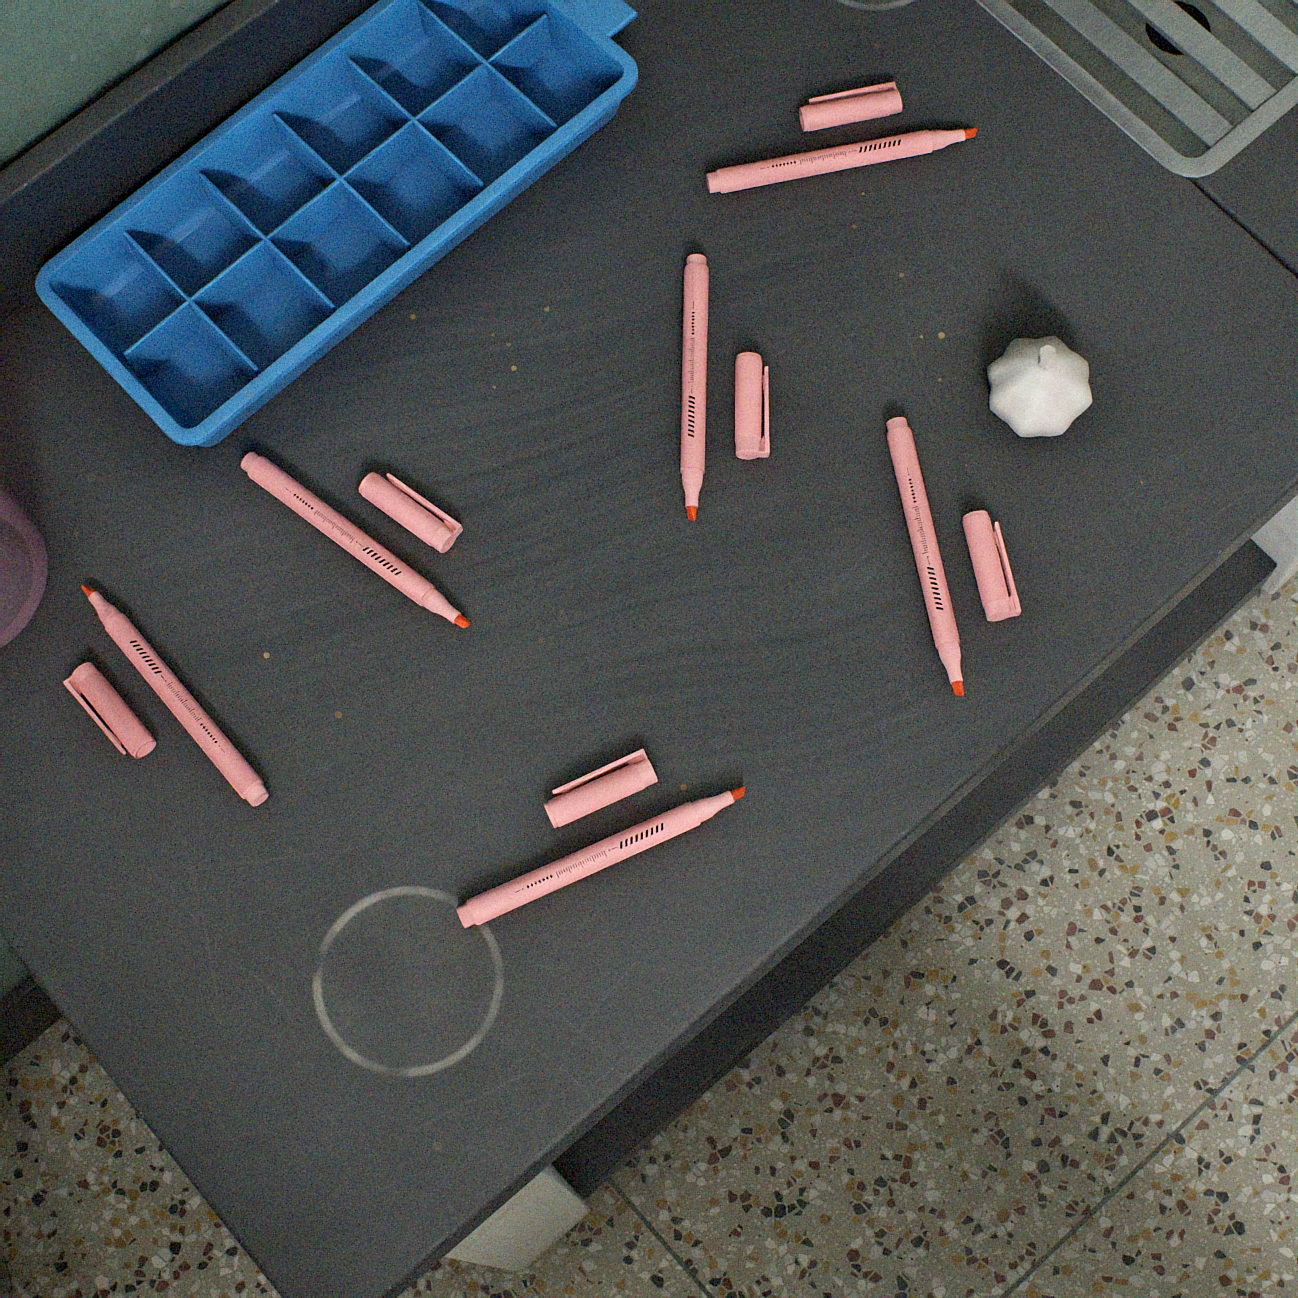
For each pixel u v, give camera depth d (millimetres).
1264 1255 1519
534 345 854
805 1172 1552
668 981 765
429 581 821
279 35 850
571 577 819
